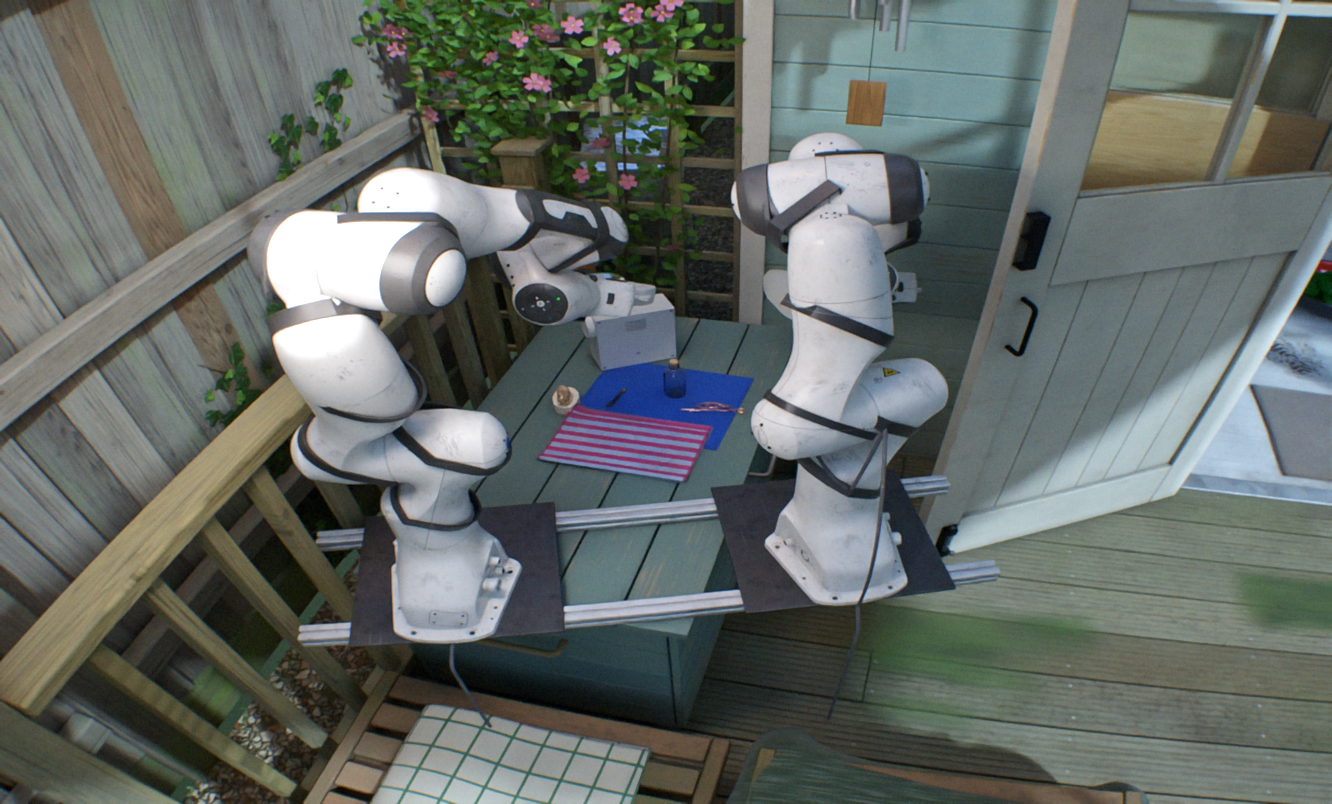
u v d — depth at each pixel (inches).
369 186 32.85
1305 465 83.69
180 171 50.36
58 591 46.67
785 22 56.50
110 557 36.02
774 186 37.79
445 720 51.28
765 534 51.54
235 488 41.00
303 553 49.48
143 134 46.79
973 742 60.80
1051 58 39.72
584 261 45.49
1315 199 52.19
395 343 81.12
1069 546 76.83
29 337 42.45
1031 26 52.40
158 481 54.24
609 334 65.54
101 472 49.04
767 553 50.28
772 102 61.78
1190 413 70.21
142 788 36.07
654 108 66.12
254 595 45.49
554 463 59.37
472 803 46.72
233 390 60.48
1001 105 57.54
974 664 66.88
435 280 30.33
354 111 66.03
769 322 79.03
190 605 56.10
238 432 43.39
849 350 38.16
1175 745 58.90
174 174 50.04
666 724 60.89
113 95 43.28
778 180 37.77
